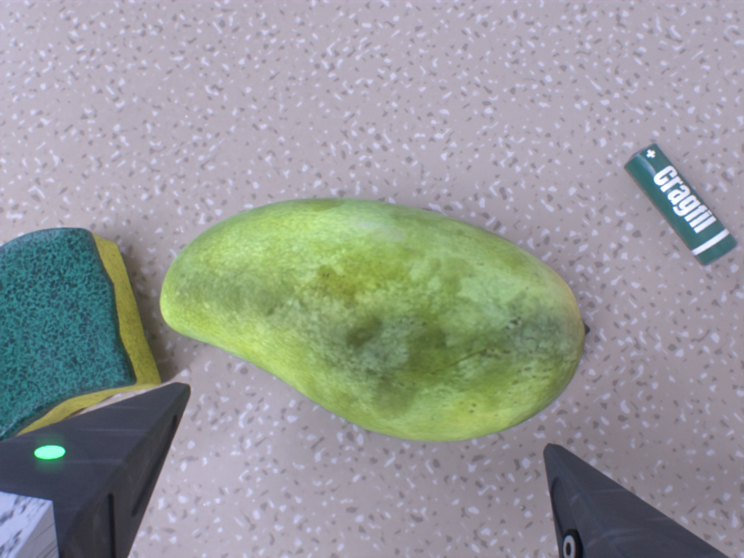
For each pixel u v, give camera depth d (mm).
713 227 210
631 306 221
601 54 241
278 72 250
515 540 209
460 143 238
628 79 238
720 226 211
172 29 257
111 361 202
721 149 230
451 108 241
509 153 236
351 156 240
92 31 260
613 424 214
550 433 215
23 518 69
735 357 215
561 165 233
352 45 250
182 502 219
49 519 72
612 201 229
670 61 239
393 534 212
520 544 208
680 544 103
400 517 213
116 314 209
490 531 210
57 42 260
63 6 264
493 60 244
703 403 213
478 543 209
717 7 242
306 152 242
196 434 224
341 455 218
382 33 250
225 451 222
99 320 205
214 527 217
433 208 234
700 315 219
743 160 229
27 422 203
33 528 68
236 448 222
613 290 223
